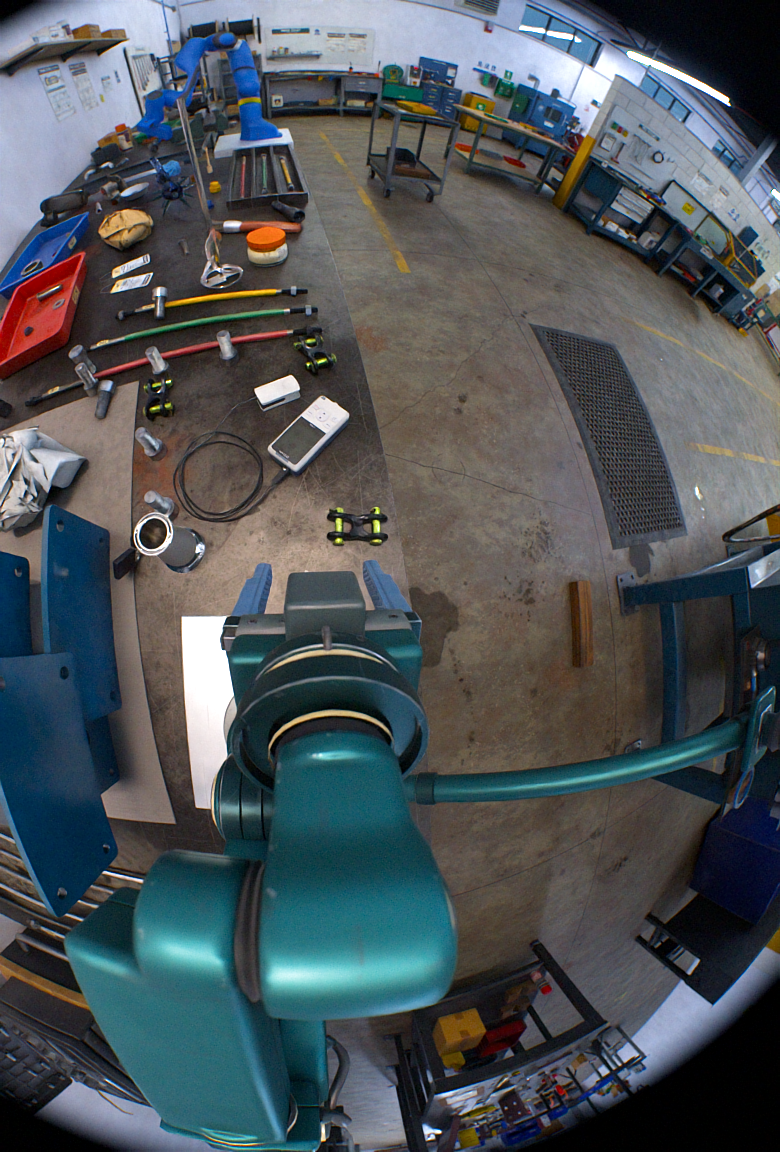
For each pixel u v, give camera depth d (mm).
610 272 1891
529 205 2059
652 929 843
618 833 1120
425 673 1303
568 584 1367
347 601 132
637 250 1926
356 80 1826
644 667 1294
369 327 1582
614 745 1226
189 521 470
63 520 349
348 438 492
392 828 64
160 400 478
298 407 501
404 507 1414
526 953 968
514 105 1825
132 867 375
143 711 421
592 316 1708
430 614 1342
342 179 1968
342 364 516
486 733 1258
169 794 404
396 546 466
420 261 1712
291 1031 59
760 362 2079
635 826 1119
